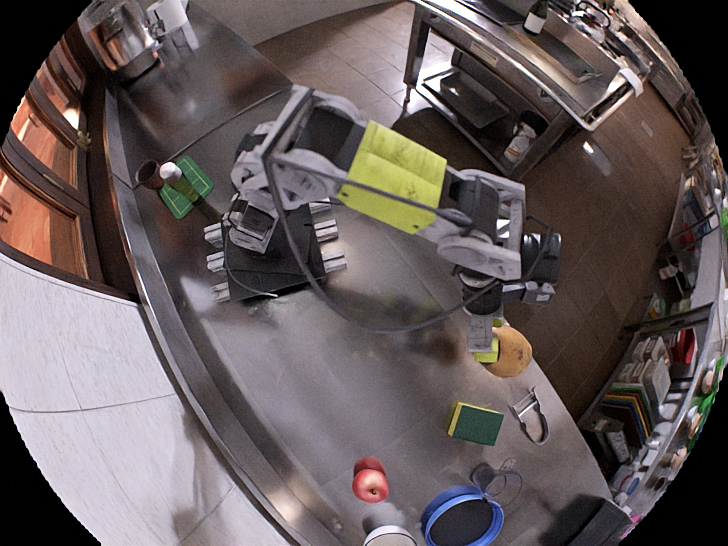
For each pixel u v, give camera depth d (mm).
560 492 445
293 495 455
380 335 557
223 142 685
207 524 255
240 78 763
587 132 1897
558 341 1419
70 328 259
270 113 712
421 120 1821
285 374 533
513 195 246
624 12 1667
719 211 742
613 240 1607
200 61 809
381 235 614
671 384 1086
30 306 189
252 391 522
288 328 558
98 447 194
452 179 245
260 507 388
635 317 1449
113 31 523
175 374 432
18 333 147
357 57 2026
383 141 214
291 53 2053
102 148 631
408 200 193
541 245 248
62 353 222
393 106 1855
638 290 1504
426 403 520
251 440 490
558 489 448
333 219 623
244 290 540
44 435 114
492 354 299
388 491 427
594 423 1016
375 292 580
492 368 385
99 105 703
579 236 1605
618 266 1552
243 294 538
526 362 376
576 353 1396
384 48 2074
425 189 219
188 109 730
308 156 187
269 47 2094
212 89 753
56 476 88
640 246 1603
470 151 1756
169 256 596
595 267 1547
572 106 816
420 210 214
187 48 849
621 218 1662
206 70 787
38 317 199
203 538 225
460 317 567
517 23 916
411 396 524
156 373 411
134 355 380
